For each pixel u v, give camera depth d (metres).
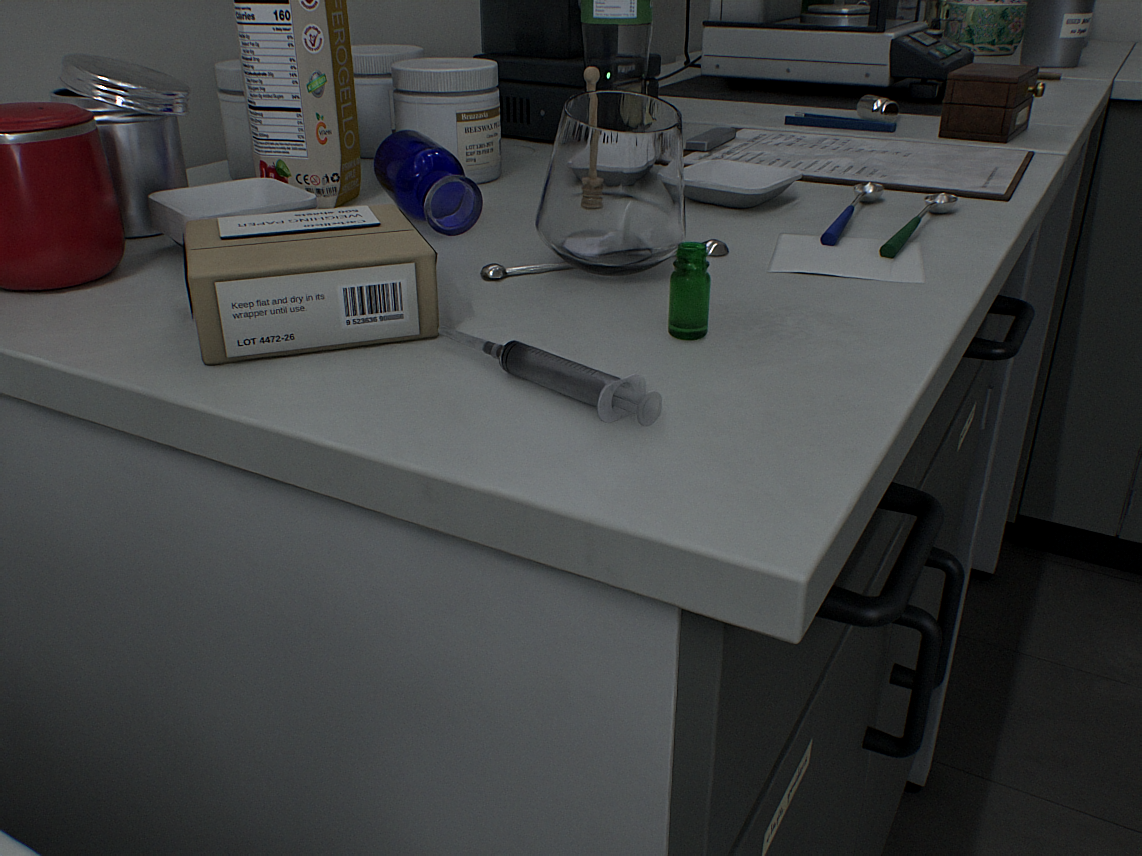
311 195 0.693
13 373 0.547
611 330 0.569
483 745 0.484
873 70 1.352
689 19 1.939
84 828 0.756
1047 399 1.826
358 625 0.496
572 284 0.644
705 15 2.000
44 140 0.592
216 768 0.621
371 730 0.525
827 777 0.695
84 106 0.701
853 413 0.469
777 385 0.499
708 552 0.366
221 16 0.993
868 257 0.696
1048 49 1.678
